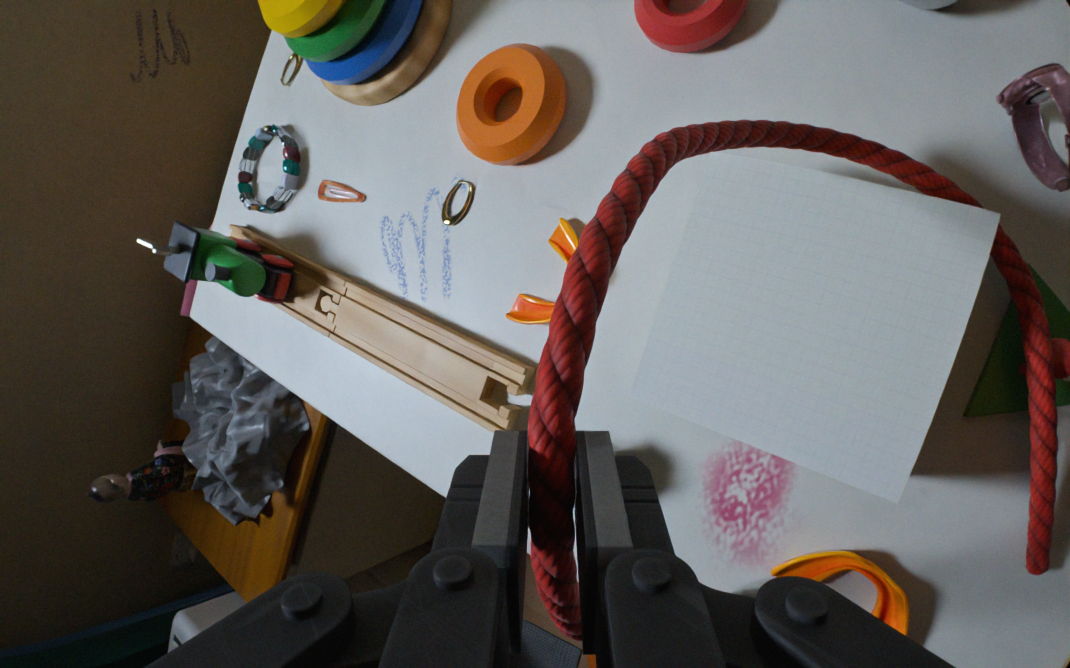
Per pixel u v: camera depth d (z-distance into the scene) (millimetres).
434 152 330
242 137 429
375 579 927
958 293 160
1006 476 190
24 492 694
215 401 732
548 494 103
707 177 201
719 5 230
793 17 234
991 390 190
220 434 656
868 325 173
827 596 64
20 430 668
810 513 225
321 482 716
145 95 663
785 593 65
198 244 341
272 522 694
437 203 327
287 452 661
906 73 211
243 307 416
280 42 412
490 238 308
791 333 184
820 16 228
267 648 58
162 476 708
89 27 572
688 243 203
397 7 303
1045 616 177
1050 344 168
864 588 213
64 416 718
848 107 223
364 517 826
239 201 425
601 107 278
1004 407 187
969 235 158
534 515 107
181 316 826
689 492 250
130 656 797
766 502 234
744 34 244
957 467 199
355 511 801
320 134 381
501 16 310
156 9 629
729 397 194
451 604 65
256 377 661
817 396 180
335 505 756
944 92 204
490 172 310
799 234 184
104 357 743
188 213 777
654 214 263
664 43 249
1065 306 182
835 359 177
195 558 974
